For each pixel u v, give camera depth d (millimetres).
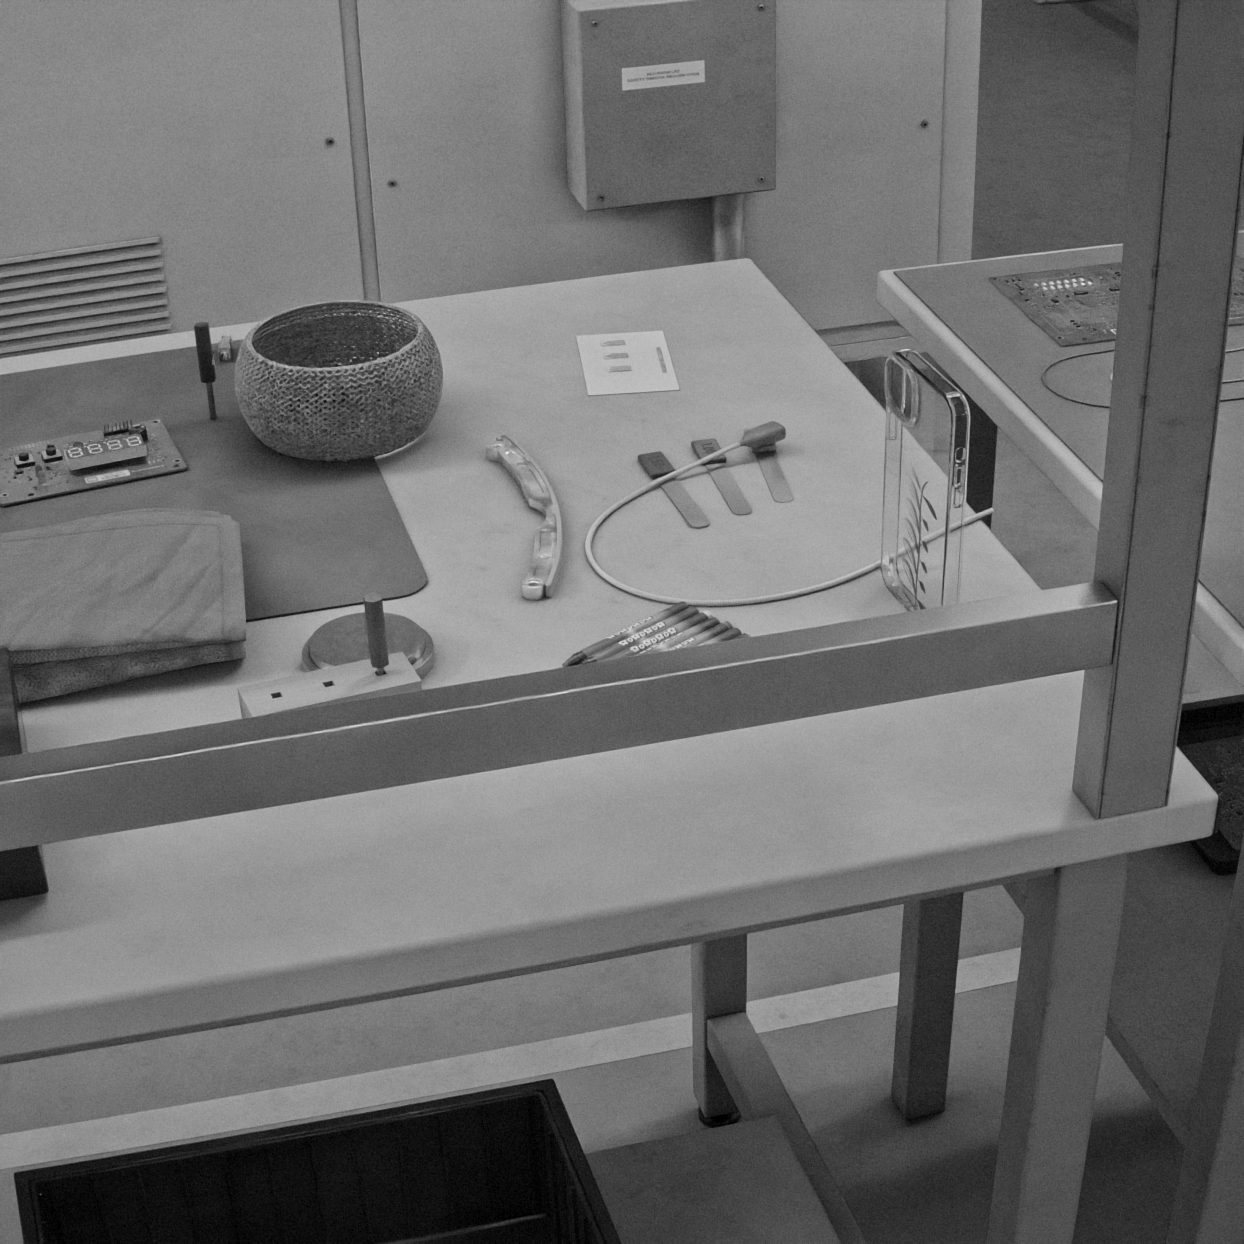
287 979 1125
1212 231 1023
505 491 1516
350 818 1222
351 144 2895
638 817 1218
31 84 2736
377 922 1150
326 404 1514
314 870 1186
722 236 3030
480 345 1703
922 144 3096
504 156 2954
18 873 1153
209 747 1041
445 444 1573
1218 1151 1573
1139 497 1095
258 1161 1749
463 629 1376
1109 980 1323
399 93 2869
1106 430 1571
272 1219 1788
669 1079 2311
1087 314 1725
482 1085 2308
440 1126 1772
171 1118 2271
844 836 1200
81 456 1537
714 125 2911
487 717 1070
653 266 3097
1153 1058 1683
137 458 1558
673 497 1501
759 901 1175
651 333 1712
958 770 1246
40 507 1510
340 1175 1779
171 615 1331
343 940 1138
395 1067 2333
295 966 1124
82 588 1347
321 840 1207
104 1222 1741
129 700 1320
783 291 3169
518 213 3004
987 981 2422
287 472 1541
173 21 2740
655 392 1631
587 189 2916
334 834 1211
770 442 1543
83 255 2879
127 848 1203
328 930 1145
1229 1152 1577
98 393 1650
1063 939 1293
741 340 1700
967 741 1269
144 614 1330
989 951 2464
